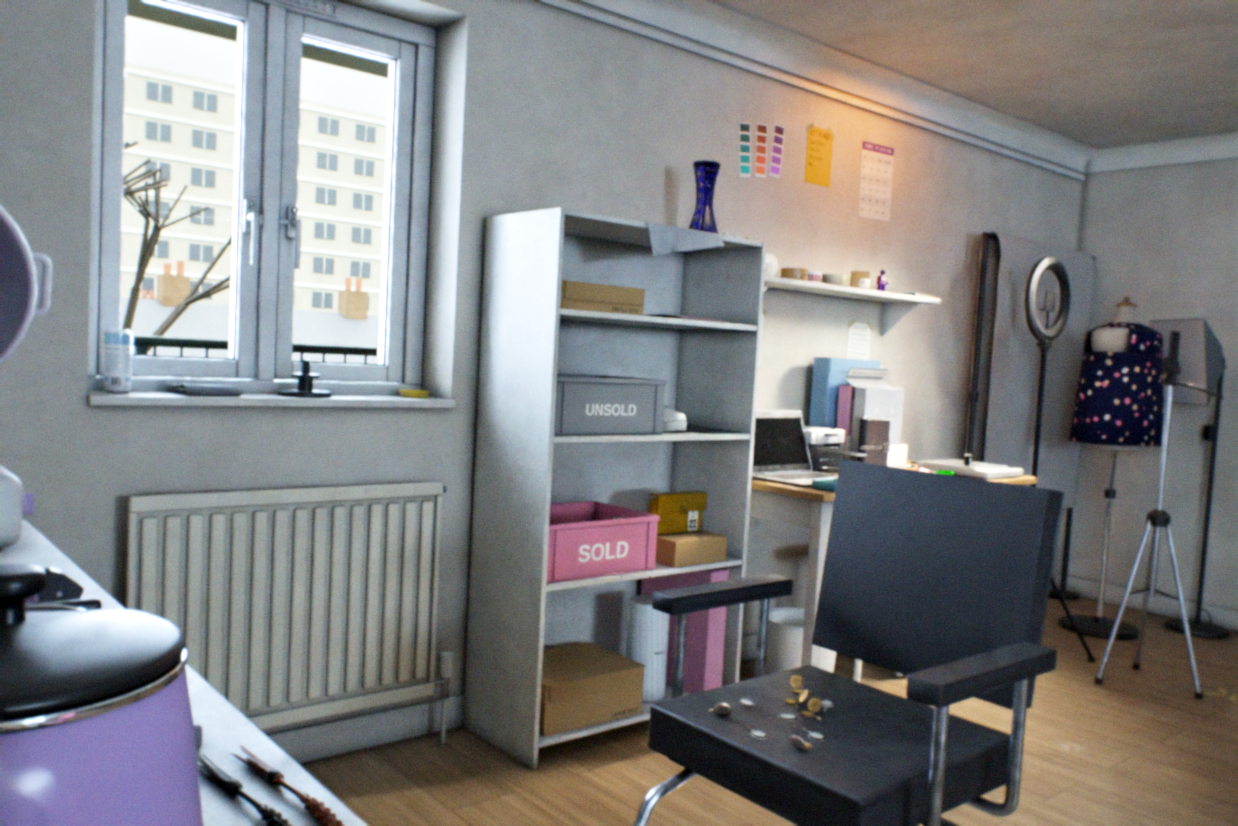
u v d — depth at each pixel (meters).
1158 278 4.859
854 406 3.704
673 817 2.437
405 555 2.681
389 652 2.674
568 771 2.671
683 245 2.841
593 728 2.802
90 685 0.309
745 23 3.380
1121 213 4.994
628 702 2.909
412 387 2.949
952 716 1.846
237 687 2.416
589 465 3.163
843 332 3.967
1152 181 4.881
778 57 3.571
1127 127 4.548
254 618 2.429
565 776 2.639
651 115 3.231
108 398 2.245
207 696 0.898
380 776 2.578
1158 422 4.321
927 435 4.412
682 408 3.353
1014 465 4.612
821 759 1.611
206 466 2.420
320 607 2.536
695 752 1.730
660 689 3.060
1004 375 4.485
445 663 2.782
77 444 2.235
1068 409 4.908
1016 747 1.651
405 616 2.696
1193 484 4.739
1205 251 4.698
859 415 3.686
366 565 2.622
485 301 2.849
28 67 2.113
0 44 2.078
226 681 2.409
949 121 4.296
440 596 2.875
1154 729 3.239
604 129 3.113
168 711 0.338
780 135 3.631
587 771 2.678
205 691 0.910
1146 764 2.939
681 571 2.972
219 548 2.360
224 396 2.441
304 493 2.481
